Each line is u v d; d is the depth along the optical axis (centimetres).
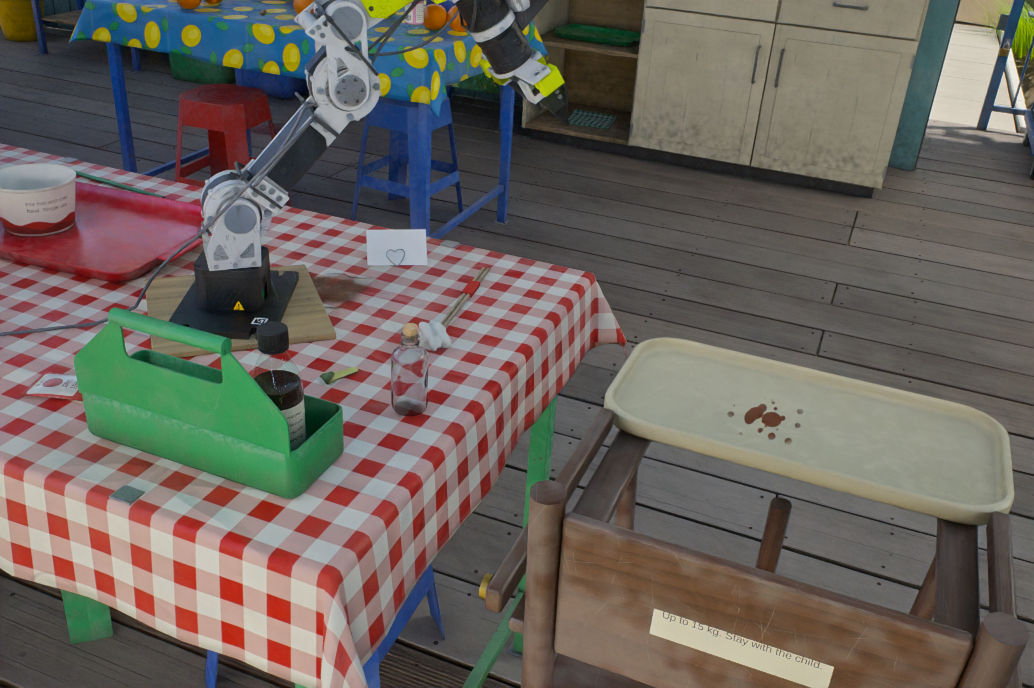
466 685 146.6
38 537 94.0
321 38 106.9
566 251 335.5
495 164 415.2
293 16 294.6
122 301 123.3
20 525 94.3
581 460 94.3
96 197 151.6
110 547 90.6
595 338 144.1
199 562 86.4
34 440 96.0
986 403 260.7
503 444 114.4
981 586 195.7
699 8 391.3
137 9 295.0
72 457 93.9
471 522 204.2
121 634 171.2
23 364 108.4
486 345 118.8
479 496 109.3
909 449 102.7
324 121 112.5
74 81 493.2
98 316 119.4
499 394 110.9
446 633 176.0
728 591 67.6
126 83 495.0
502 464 115.0
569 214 367.1
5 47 547.5
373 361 113.6
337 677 81.7
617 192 392.7
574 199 382.4
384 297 128.8
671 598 70.2
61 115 440.9
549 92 115.0
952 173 442.6
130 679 162.7
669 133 417.8
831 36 376.9
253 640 87.4
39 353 110.7
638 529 205.3
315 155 113.6
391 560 91.0
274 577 83.5
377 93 113.1
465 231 346.3
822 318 300.7
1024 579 198.3
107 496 89.1
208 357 112.2
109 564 91.7
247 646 88.0
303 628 84.4
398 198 370.0
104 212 147.7
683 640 71.4
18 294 123.3
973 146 485.5
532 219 361.3
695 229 361.4
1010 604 79.8
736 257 339.7
